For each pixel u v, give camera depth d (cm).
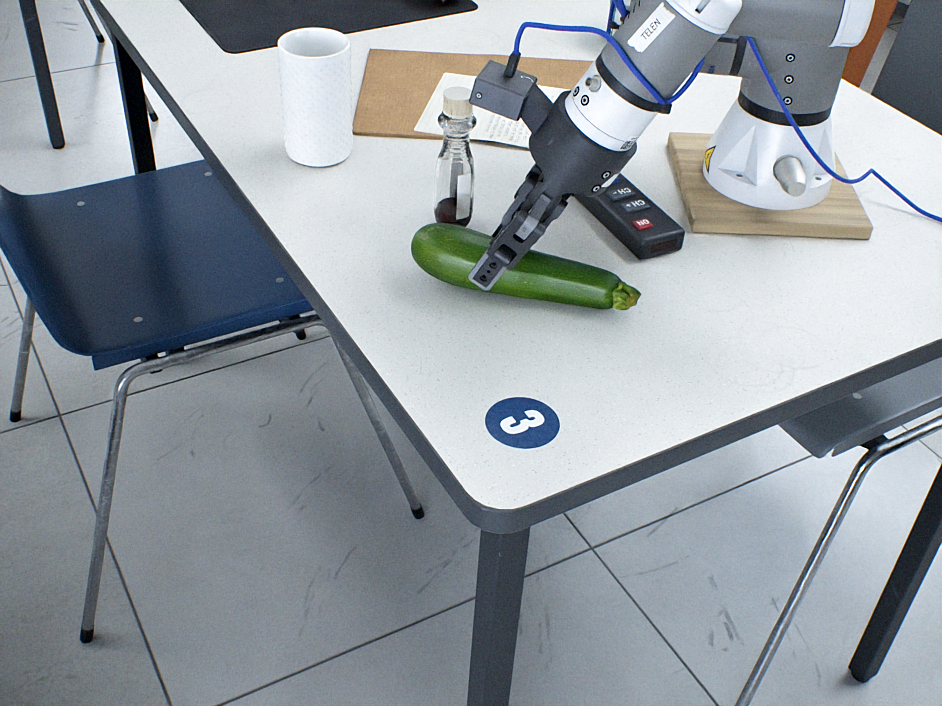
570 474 79.6
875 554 171.9
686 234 104.9
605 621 159.6
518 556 87.9
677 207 108.6
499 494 77.7
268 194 107.0
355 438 186.4
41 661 150.1
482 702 99.8
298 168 111.0
